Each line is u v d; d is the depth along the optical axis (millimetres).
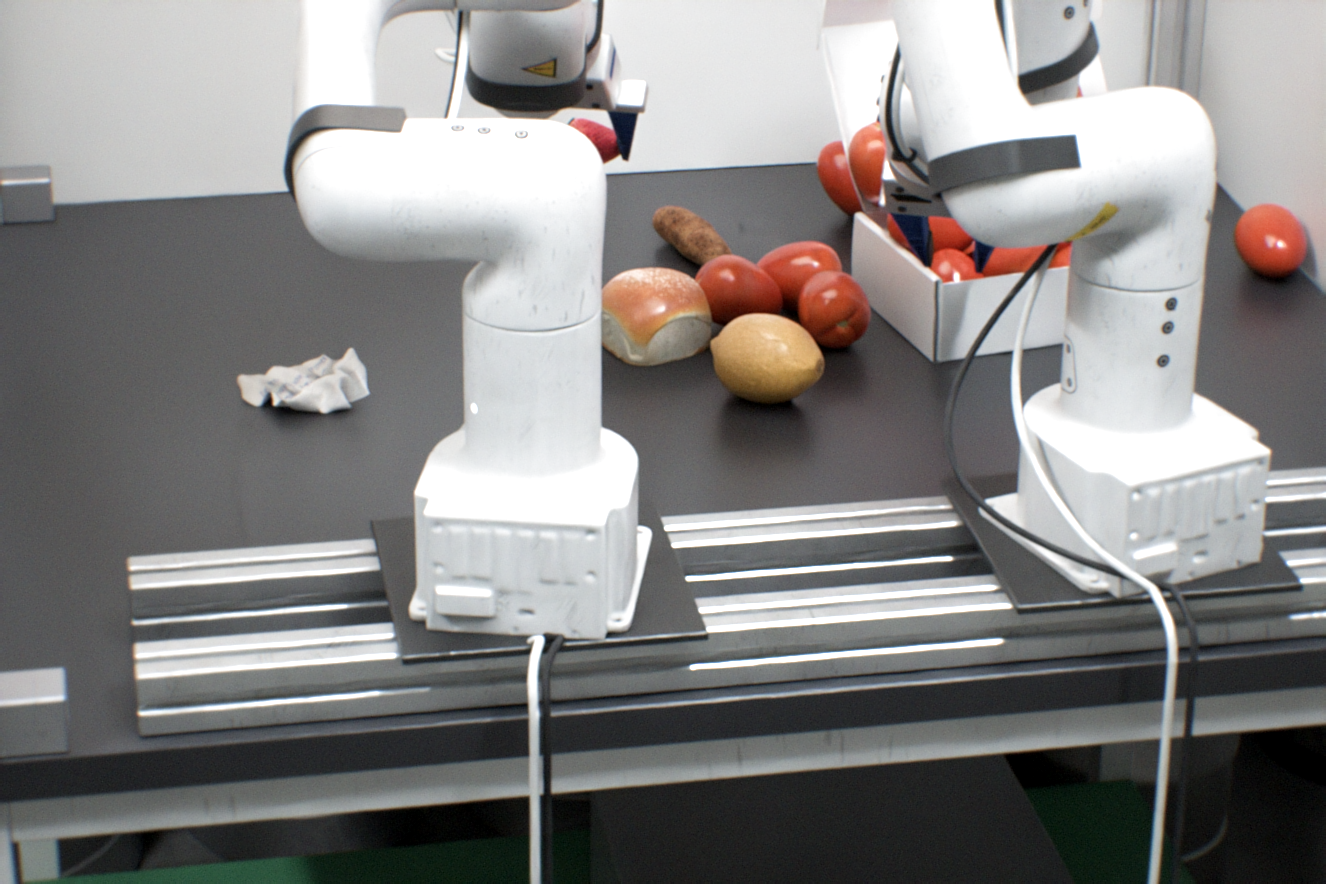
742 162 2666
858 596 1877
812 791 2690
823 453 2152
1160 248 1833
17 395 2223
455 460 1849
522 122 1767
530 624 1811
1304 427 2201
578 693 1838
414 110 2591
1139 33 2687
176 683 1785
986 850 2608
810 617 1852
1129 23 2682
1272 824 3310
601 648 1812
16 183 2513
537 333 1778
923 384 2260
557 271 1763
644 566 1890
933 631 1867
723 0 2603
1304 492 2013
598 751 1854
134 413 2198
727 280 2312
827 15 2412
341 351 2301
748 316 2214
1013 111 1766
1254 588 1881
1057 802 2909
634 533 1850
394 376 2261
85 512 2056
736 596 1874
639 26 2599
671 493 2093
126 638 1902
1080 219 1794
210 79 2547
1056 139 1774
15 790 1780
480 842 2835
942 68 1774
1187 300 1855
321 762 1810
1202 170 1825
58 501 2071
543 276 1763
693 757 1868
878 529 1959
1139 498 1843
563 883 2776
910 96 1997
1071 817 2886
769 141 2663
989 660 1883
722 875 2569
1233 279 2451
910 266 2307
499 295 1774
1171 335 1857
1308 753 3379
